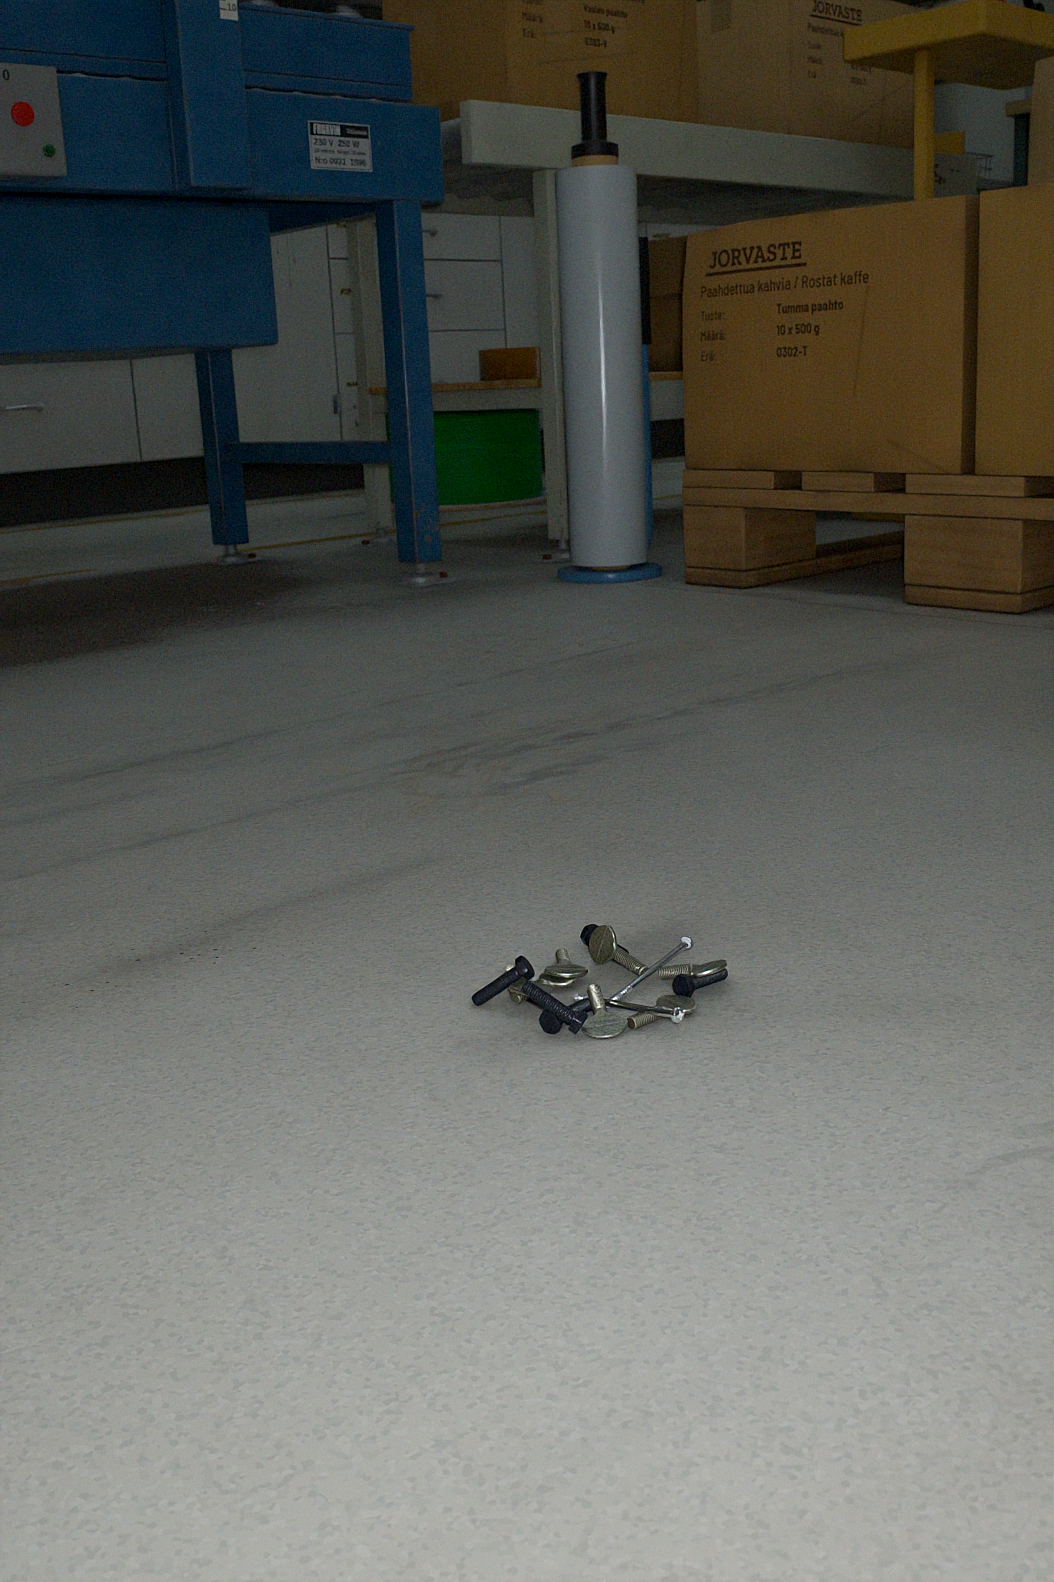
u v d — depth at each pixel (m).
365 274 2.417
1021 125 3.711
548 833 0.888
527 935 0.727
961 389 1.550
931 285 1.548
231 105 1.645
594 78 1.822
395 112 1.838
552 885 0.797
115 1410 0.396
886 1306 0.426
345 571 2.200
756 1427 0.379
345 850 0.875
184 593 2.049
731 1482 0.360
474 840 0.882
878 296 1.596
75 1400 0.401
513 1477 0.366
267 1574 0.338
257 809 0.969
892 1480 0.357
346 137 1.798
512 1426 0.384
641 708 1.206
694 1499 0.355
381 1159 0.523
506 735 1.137
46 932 0.763
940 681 1.253
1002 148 5.974
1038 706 1.148
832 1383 0.394
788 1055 0.587
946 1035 0.596
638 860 0.831
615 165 1.822
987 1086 0.552
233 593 2.022
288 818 0.946
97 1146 0.540
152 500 3.613
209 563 2.399
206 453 2.337
